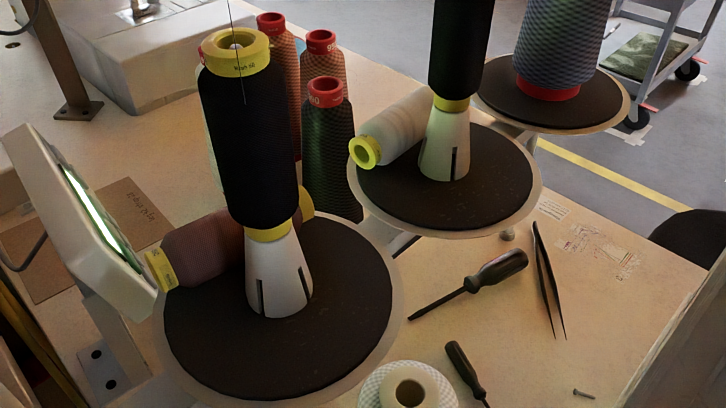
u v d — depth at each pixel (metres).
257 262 0.227
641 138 1.944
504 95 0.395
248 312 0.248
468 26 0.254
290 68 0.534
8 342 1.054
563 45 0.354
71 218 0.277
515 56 0.388
